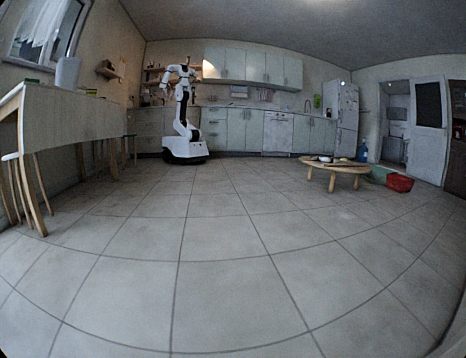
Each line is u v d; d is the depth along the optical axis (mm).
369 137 3235
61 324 142
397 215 784
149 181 1413
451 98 805
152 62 2547
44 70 501
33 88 265
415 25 643
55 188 883
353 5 1047
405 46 1266
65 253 399
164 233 683
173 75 2831
